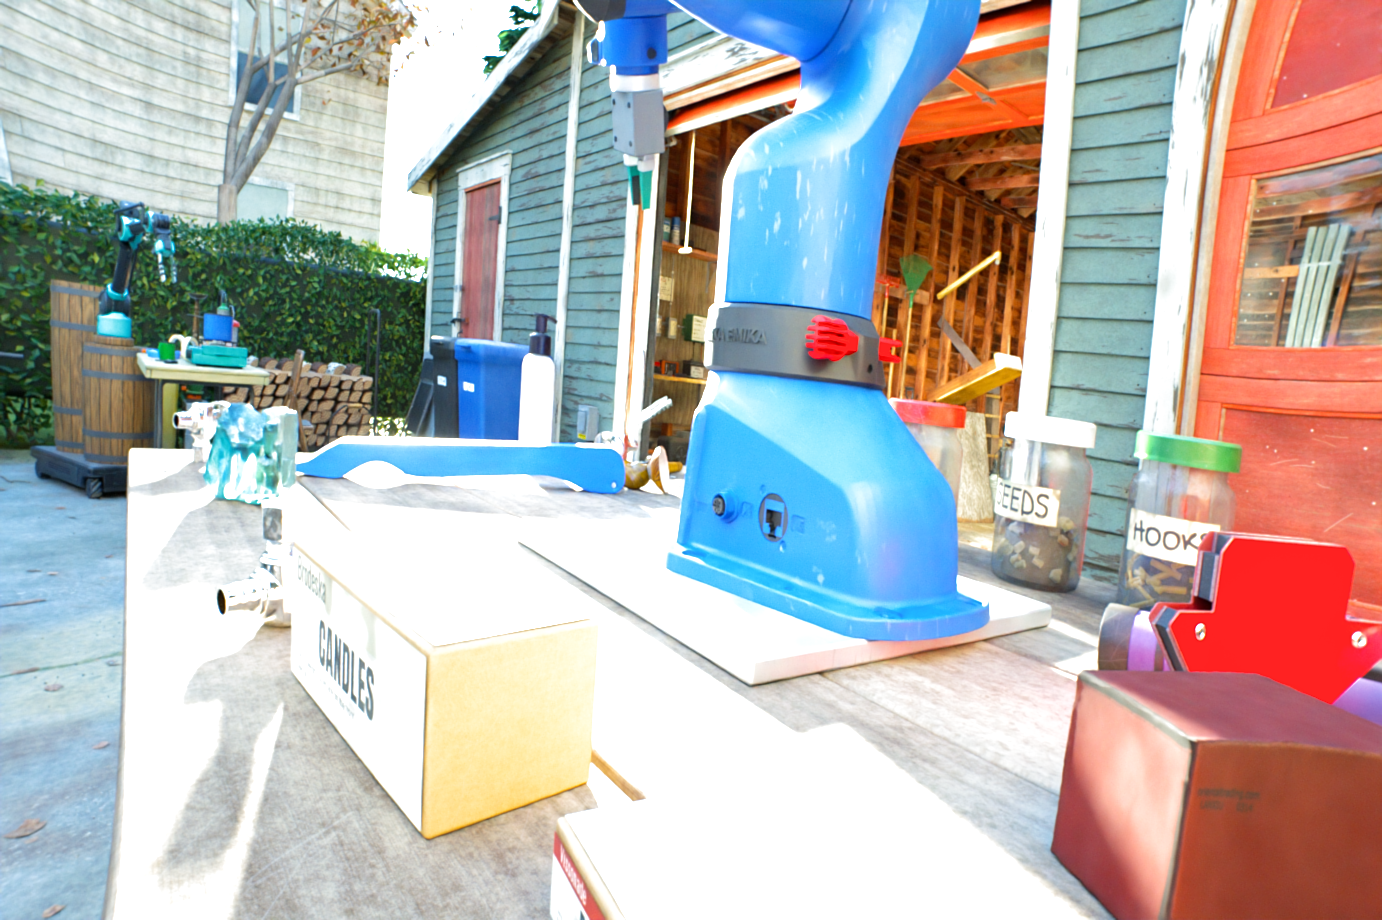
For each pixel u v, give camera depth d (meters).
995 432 8.666
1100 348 2.353
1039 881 0.226
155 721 0.250
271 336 6.648
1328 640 0.308
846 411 0.454
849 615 0.398
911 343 7.632
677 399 5.701
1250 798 0.191
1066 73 2.402
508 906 0.192
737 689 0.346
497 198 6.022
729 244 0.500
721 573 0.455
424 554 0.298
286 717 0.269
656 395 5.573
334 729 0.266
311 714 0.274
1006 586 0.623
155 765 0.225
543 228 5.395
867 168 0.477
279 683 0.294
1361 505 1.939
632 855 0.175
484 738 0.222
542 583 0.472
